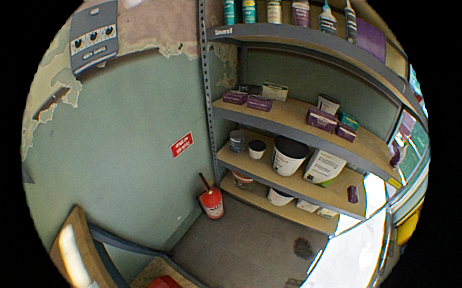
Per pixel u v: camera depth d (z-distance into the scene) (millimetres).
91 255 91
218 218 1003
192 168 754
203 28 346
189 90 515
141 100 341
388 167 223
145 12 163
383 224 441
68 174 153
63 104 102
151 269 496
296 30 215
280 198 834
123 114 301
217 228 948
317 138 401
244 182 971
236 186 1112
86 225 161
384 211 560
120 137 317
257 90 699
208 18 373
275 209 928
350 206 476
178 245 815
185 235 890
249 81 831
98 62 142
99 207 269
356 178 617
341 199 532
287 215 873
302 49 484
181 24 301
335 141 374
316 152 585
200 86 563
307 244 735
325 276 431
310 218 812
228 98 615
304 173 701
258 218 999
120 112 289
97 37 82
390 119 275
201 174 800
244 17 311
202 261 724
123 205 376
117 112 280
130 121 333
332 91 533
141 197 460
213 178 1079
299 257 664
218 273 648
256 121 521
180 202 751
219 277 621
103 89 208
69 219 124
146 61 288
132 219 427
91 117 204
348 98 480
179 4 225
